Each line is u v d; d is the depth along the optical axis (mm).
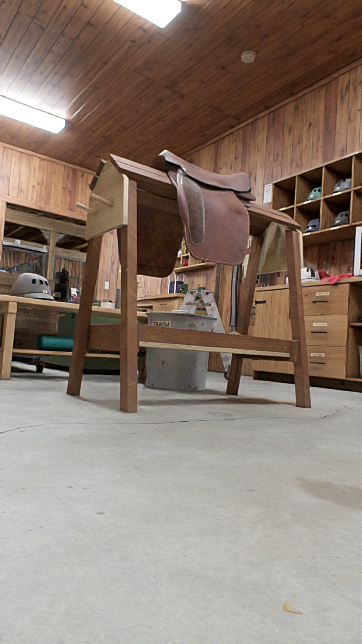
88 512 580
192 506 629
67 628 342
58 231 10567
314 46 3988
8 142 6335
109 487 689
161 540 510
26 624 344
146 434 1136
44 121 5491
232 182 1995
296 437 1244
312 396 2710
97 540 499
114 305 2970
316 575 453
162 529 541
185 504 635
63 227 10639
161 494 672
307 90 4576
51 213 6754
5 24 3983
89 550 473
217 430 1268
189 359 2505
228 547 504
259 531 556
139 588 405
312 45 3976
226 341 1868
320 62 4193
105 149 6338
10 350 2452
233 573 445
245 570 453
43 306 2640
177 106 5100
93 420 1294
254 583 428
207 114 5227
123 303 1587
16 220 10016
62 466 788
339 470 899
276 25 3768
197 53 4182
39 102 5224
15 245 9923
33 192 6599
